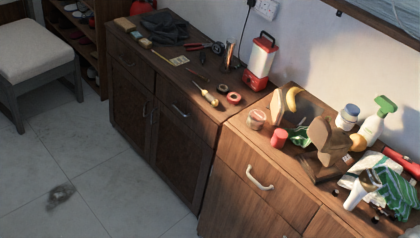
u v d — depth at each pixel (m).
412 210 1.130
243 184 1.325
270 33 1.566
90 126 2.255
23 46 2.005
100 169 2.022
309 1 1.369
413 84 1.204
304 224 1.156
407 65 1.195
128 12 2.171
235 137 1.252
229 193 1.421
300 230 1.183
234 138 1.258
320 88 1.483
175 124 1.646
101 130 2.248
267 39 1.497
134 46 1.664
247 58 1.730
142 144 2.012
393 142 1.337
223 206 1.494
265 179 1.217
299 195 1.121
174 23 1.837
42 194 1.829
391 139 1.339
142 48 1.665
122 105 2.018
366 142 1.259
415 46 0.738
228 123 1.273
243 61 1.758
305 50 1.466
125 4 2.120
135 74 1.746
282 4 1.464
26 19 2.224
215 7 1.759
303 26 1.430
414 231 0.973
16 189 1.820
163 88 1.601
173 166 1.840
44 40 2.087
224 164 1.369
